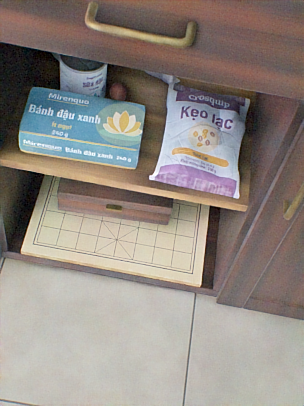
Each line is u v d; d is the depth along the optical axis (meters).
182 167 0.904
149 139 0.978
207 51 0.647
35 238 1.143
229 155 0.933
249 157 0.981
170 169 0.907
